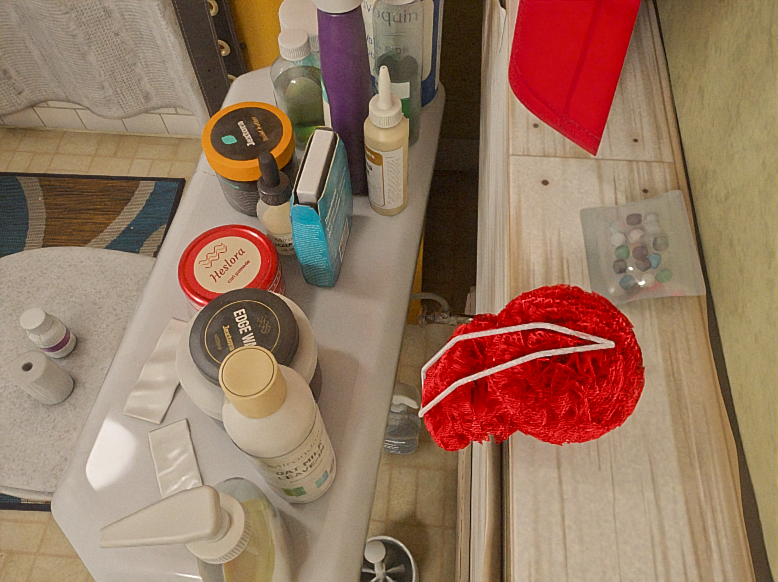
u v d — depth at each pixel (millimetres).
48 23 1285
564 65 298
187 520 272
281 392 293
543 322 248
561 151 359
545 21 295
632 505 261
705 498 262
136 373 473
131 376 472
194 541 274
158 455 440
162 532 270
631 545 254
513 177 350
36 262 919
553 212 338
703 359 293
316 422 333
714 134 321
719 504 261
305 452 336
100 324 863
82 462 441
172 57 1345
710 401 283
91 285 895
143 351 482
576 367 234
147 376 471
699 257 321
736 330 285
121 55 1373
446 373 264
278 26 707
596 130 307
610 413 246
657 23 411
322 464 377
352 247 526
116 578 411
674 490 264
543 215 337
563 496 264
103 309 875
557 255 324
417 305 1246
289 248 505
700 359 293
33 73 1466
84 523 424
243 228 486
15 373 750
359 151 508
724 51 317
